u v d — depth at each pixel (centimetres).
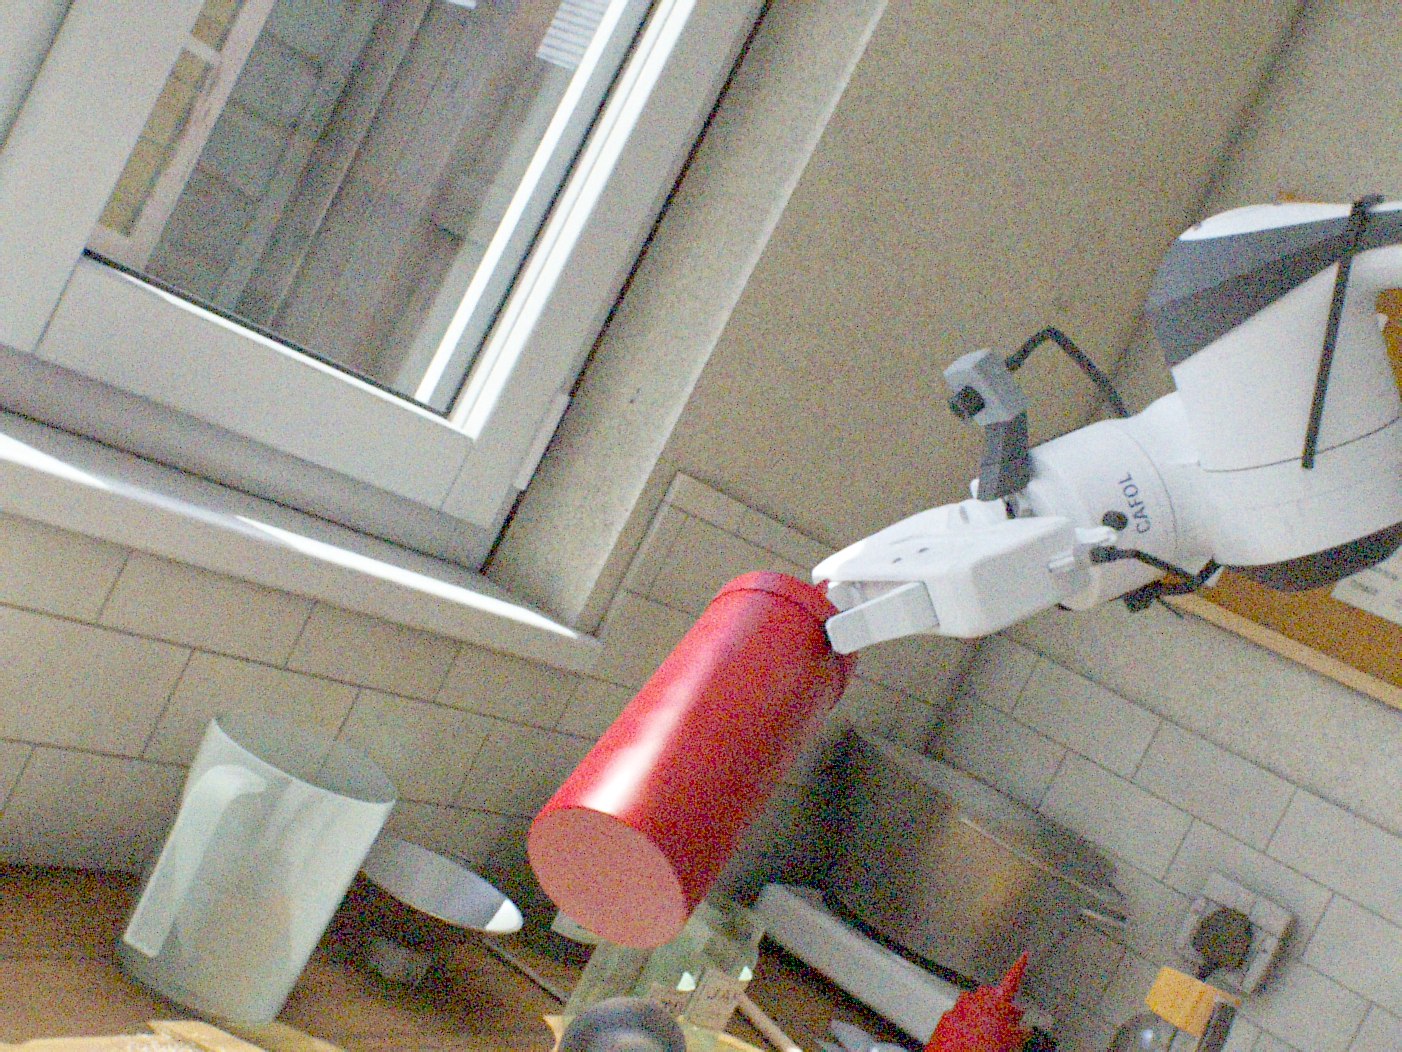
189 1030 88.9
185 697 102.9
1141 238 179.0
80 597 94.1
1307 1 186.3
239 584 102.5
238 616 103.5
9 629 91.5
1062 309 171.8
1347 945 162.5
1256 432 78.7
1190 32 168.5
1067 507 85.7
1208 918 163.7
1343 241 75.4
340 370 118.5
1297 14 185.7
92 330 98.3
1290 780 169.2
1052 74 151.7
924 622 80.1
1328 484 78.0
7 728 94.0
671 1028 105.2
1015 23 143.8
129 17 92.2
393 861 115.8
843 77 129.6
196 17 95.3
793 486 146.9
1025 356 88.7
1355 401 77.6
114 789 101.6
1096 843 176.7
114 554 94.7
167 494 98.3
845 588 90.6
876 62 131.1
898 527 95.1
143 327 100.8
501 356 127.2
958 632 78.0
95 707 98.0
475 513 129.7
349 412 115.8
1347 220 76.2
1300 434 77.8
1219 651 175.5
